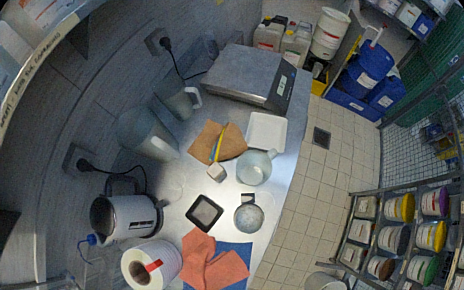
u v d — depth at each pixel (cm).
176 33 50.9
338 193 127.5
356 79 115.9
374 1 53.3
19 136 11.9
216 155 49.8
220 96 61.9
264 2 123.5
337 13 86.1
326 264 103.2
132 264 31.5
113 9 22.0
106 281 39.5
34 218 16.4
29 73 5.5
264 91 50.8
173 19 44.8
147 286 28.5
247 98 53.6
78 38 15.5
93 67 27.0
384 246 59.3
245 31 120.5
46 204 20.2
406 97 97.3
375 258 60.9
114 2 20.7
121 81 38.8
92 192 39.4
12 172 10.5
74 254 30.0
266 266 113.6
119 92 40.0
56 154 22.8
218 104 60.7
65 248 26.4
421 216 39.2
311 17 118.9
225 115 58.8
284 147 49.3
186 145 56.2
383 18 68.0
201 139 55.9
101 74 29.3
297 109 57.5
